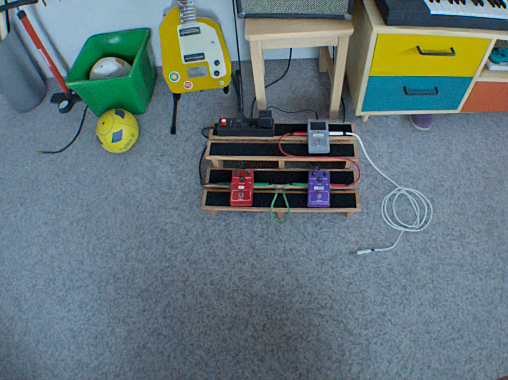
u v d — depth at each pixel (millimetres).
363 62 1072
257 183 1093
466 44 977
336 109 1317
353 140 1181
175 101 1401
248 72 1539
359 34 1102
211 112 1396
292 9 993
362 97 1170
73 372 766
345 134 1179
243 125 1143
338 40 1047
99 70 1272
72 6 1249
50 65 1280
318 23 1021
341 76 1174
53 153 1265
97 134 1162
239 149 1144
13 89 1284
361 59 1098
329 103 1329
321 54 1447
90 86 1188
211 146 1152
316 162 1246
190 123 1361
